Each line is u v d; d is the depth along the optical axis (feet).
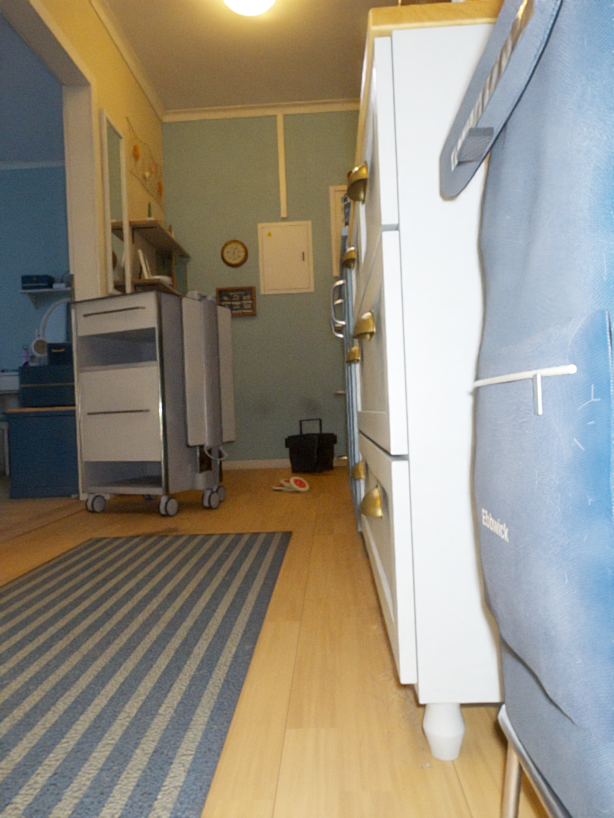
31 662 3.073
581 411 0.958
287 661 2.988
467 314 2.043
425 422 2.052
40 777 2.078
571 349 0.982
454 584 2.051
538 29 0.958
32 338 15.436
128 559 5.216
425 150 2.046
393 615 2.347
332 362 13.170
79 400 7.866
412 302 2.051
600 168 0.924
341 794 1.940
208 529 6.496
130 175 11.010
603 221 0.909
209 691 2.669
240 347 13.257
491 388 1.357
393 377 2.067
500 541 1.295
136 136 11.383
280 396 13.225
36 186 15.406
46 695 2.696
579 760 1.038
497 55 1.186
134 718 2.458
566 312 1.037
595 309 0.936
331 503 7.932
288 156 13.183
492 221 1.494
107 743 2.277
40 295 15.339
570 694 1.012
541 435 1.052
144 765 2.123
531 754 1.371
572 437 0.973
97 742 2.287
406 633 2.072
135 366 7.463
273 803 1.910
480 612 2.047
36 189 15.406
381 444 2.486
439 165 2.044
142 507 8.274
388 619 2.500
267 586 4.236
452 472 2.049
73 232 9.196
